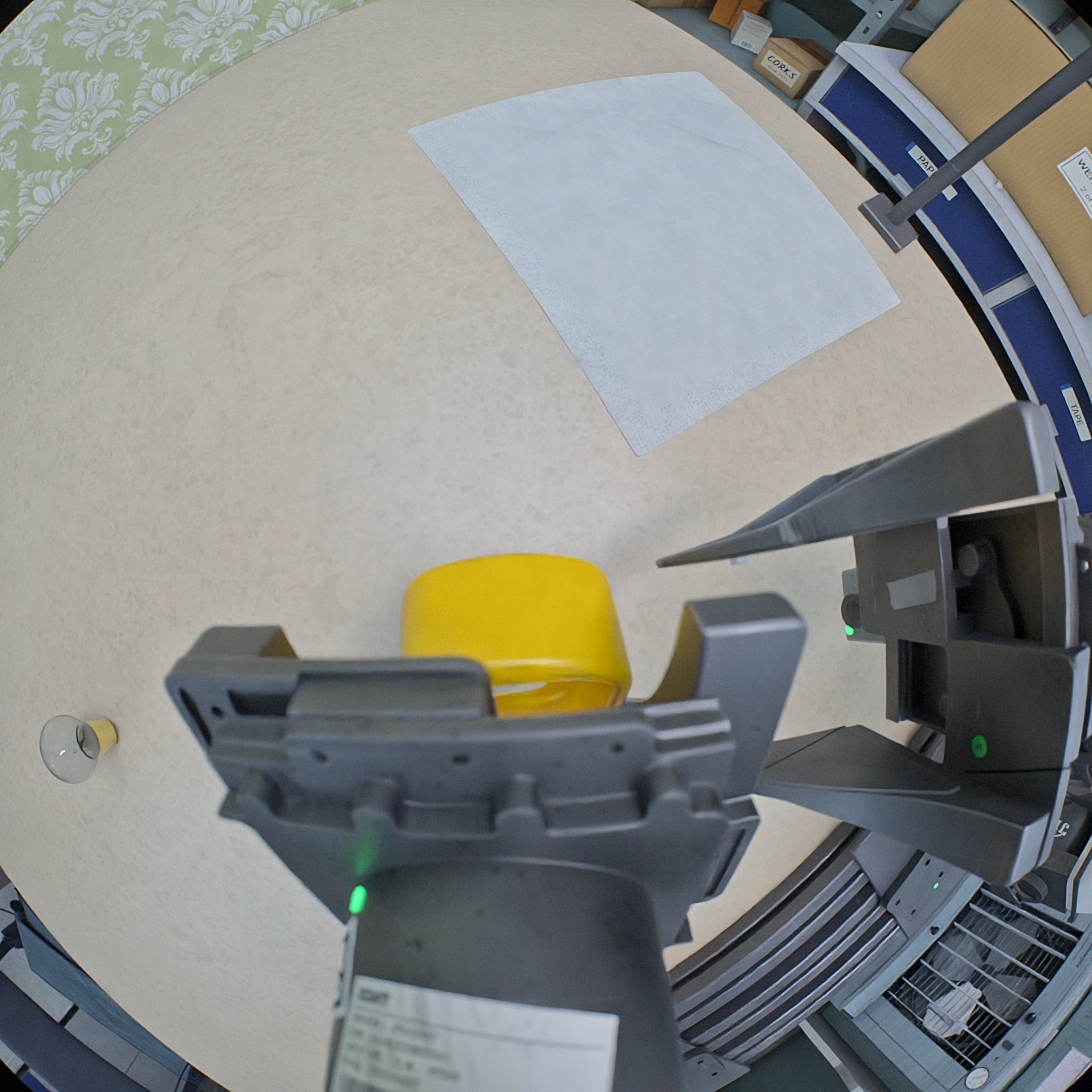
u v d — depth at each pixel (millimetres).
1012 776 77
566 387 289
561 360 289
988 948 533
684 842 63
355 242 276
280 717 73
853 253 330
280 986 237
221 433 259
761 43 620
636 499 291
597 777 62
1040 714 71
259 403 264
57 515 236
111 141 232
